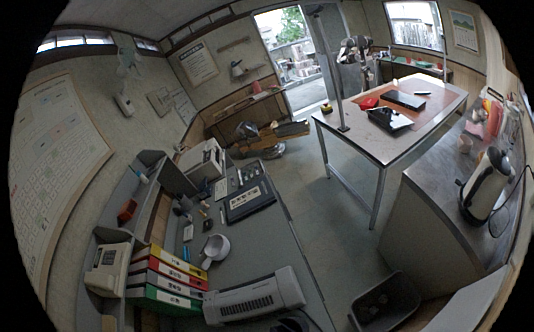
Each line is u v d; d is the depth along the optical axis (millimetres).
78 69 284
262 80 2513
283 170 2008
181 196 987
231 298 433
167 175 921
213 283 564
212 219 842
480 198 185
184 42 1748
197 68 2069
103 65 514
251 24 1879
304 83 4493
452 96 714
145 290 300
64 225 199
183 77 2093
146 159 812
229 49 2056
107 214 436
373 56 1213
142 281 316
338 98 790
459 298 120
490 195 144
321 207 1447
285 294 398
